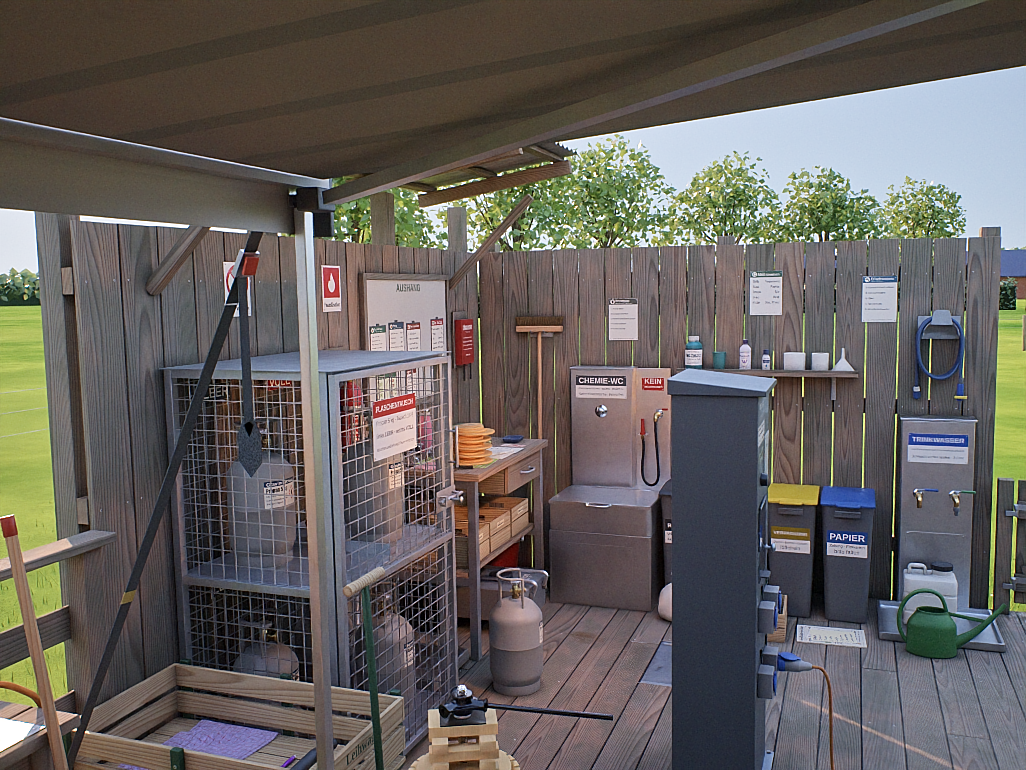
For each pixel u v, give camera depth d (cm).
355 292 426.7
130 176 128.6
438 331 507.8
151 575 305.7
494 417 570.0
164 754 247.9
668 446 531.8
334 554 292.7
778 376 493.3
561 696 389.2
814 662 419.8
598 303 540.3
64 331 278.4
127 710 283.5
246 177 147.9
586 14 87.0
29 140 109.7
